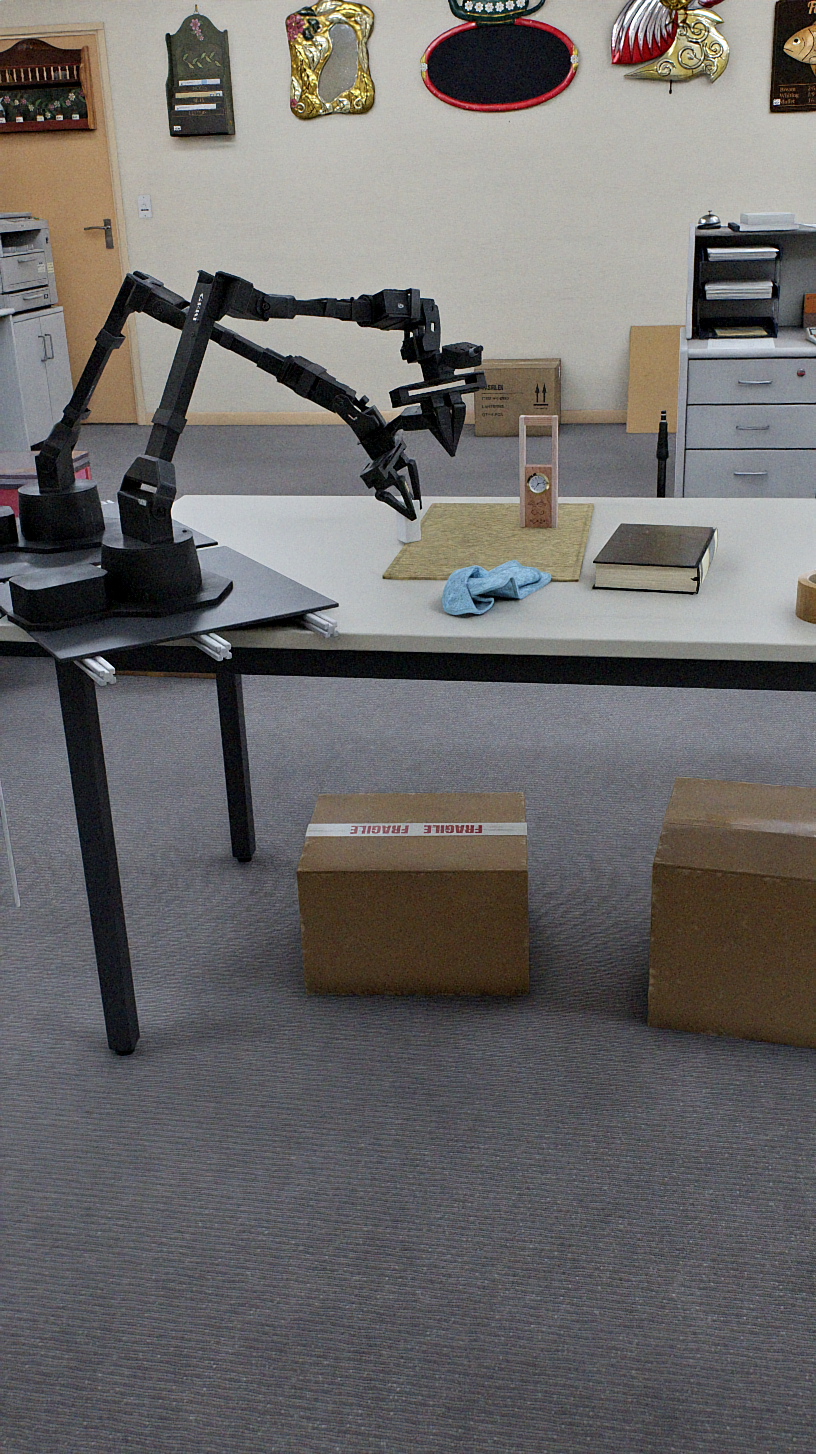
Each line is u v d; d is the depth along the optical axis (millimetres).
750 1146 1927
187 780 3173
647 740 3296
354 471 6410
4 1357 1626
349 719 3492
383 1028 2224
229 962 2429
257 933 2519
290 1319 1665
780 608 1814
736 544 2124
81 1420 1539
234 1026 2245
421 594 1933
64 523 2147
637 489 5843
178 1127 2010
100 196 7435
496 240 7137
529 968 2376
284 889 2671
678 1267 1721
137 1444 1507
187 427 7721
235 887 2685
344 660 1861
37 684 3822
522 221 7080
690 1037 2172
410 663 1845
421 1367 1591
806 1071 2081
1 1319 1681
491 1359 1598
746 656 1698
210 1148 1964
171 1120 2026
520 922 2247
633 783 3070
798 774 3084
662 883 2101
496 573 1950
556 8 6688
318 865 2249
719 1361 1584
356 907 2253
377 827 2369
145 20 7050
